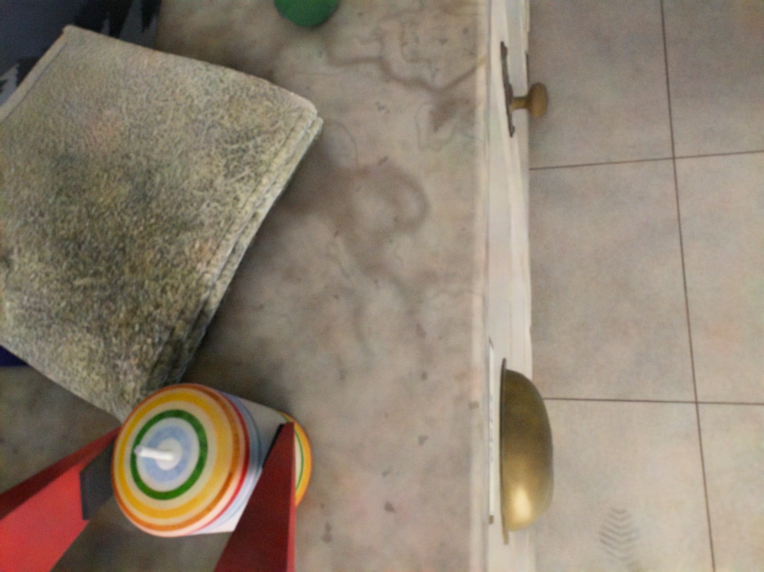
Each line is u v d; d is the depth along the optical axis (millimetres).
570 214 1168
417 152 251
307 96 272
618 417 1041
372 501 213
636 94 1208
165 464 172
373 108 262
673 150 1157
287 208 258
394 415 220
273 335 242
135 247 244
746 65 1173
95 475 170
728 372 1022
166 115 261
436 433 215
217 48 293
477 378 218
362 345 231
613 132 1196
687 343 1050
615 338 1080
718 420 1005
